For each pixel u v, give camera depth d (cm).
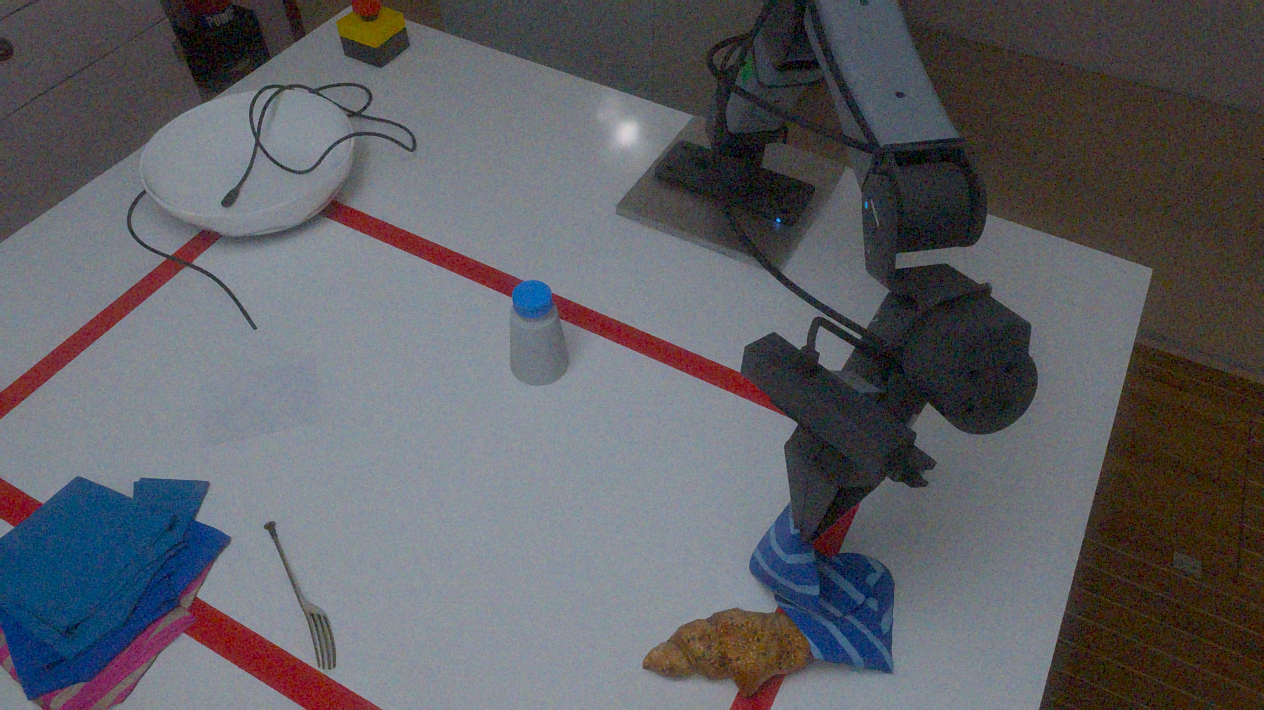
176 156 109.3
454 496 84.2
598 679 73.4
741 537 81.8
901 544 81.6
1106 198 241.1
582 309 99.5
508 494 84.4
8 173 165.5
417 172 114.3
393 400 91.2
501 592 78.1
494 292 101.1
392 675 73.4
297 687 72.7
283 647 74.8
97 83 174.9
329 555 80.2
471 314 98.9
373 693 72.5
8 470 85.4
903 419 61.2
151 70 184.5
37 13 159.9
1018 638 76.1
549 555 80.4
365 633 75.6
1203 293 218.9
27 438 87.7
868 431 54.6
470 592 78.1
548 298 85.9
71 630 72.9
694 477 85.8
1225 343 208.6
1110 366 95.3
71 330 96.7
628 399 91.7
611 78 207.5
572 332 97.4
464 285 101.7
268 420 89.4
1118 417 194.6
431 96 124.8
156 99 188.0
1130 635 163.3
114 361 94.0
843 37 63.4
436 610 77.0
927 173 56.6
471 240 106.4
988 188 243.2
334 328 97.3
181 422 89.2
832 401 56.5
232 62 239.5
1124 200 240.7
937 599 78.2
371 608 77.1
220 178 111.3
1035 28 278.6
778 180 110.5
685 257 105.0
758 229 106.3
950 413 53.2
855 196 112.4
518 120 121.6
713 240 105.0
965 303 54.8
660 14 188.2
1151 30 263.9
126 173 113.5
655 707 72.0
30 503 83.1
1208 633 163.7
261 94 113.1
